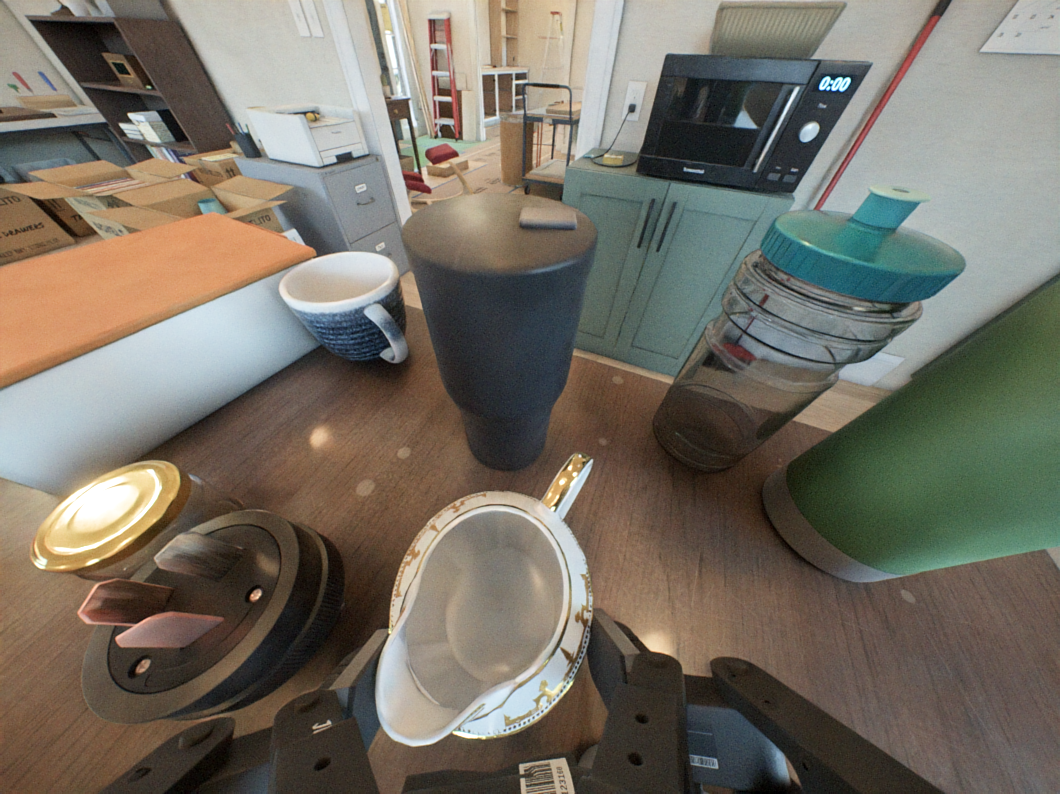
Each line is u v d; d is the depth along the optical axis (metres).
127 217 1.193
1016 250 1.092
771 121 0.835
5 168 2.324
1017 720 0.153
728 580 0.191
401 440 0.251
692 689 0.076
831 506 0.173
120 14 1.558
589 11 4.091
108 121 2.095
